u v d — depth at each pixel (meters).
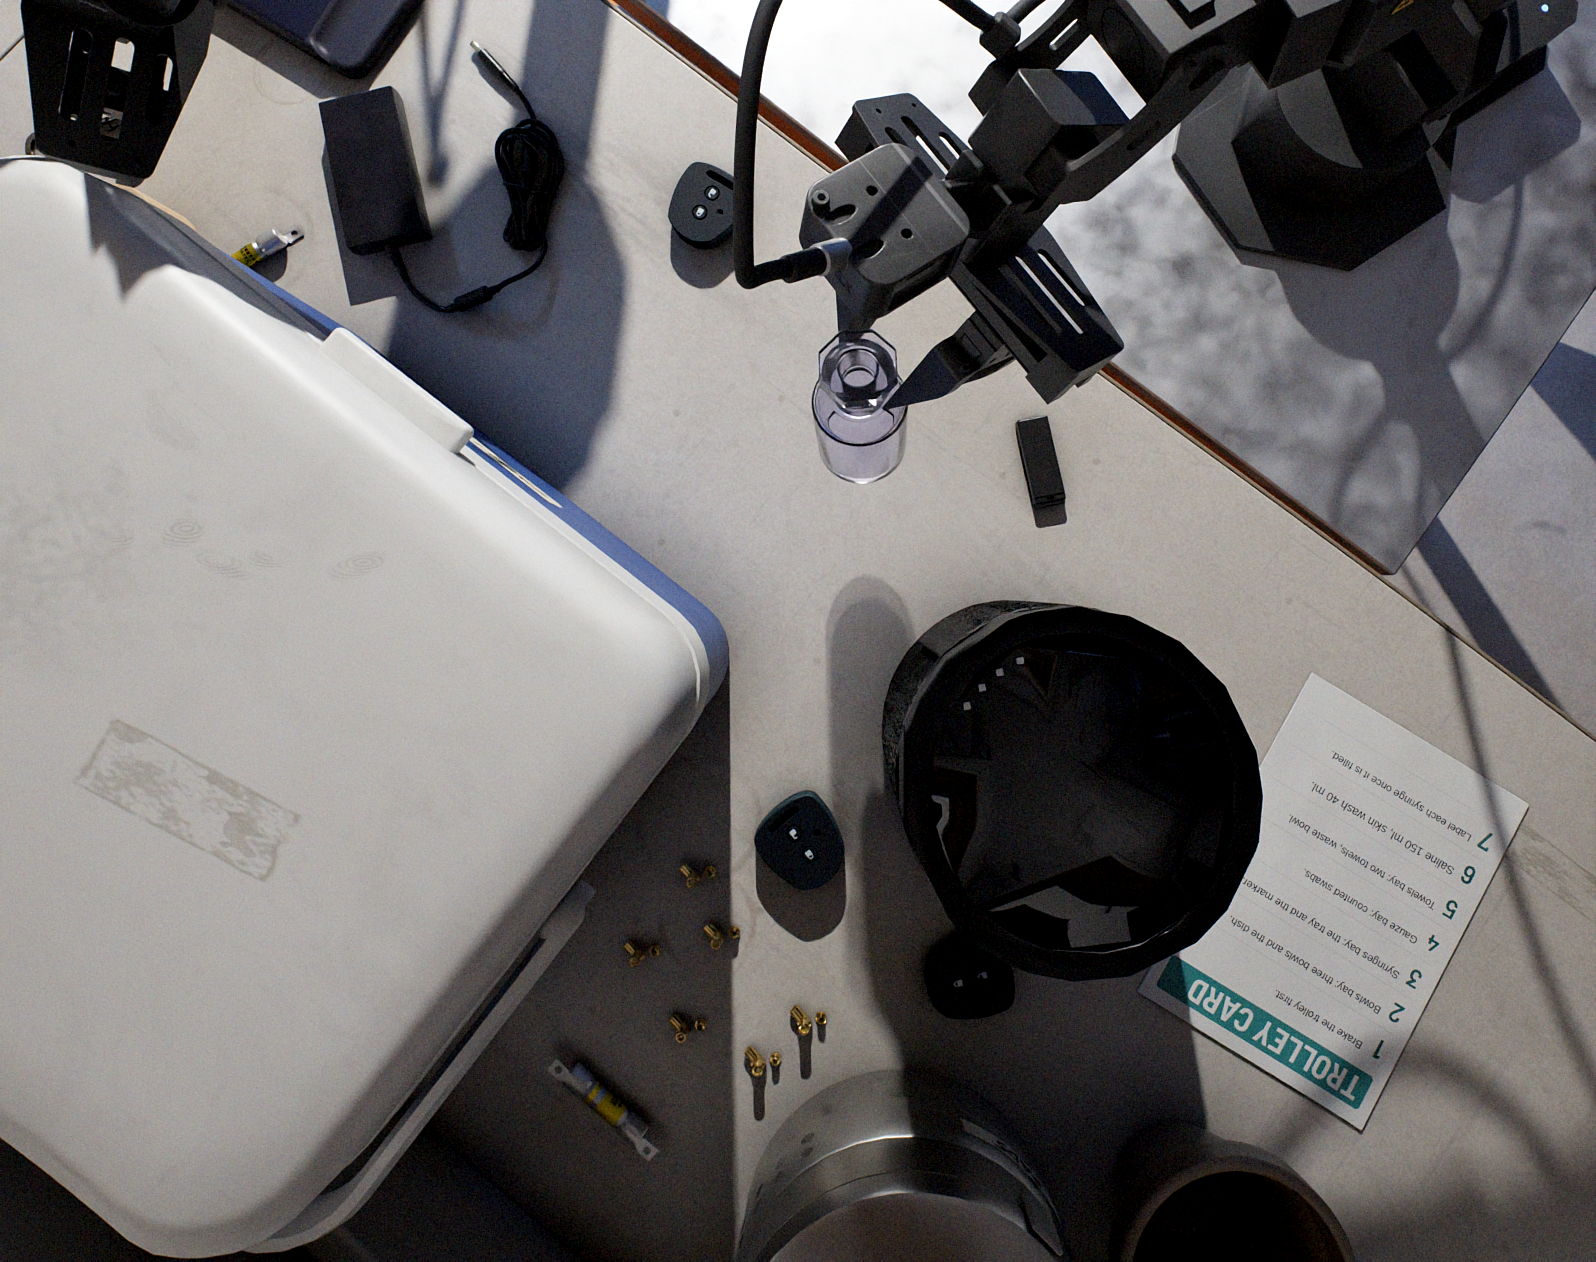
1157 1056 0.622
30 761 0.377
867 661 0.650
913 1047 0.621
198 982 0.367
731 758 0.641
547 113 0.694
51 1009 0.366
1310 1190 0.523
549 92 0.696
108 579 0.385
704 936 0.628
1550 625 1.554
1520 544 1.569
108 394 0.394
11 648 0.382
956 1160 0.522
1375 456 0.798
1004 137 0.405
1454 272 0.818
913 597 0.655
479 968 0.374
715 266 0.682
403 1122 0.457
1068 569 0.659
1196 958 0.628
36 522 0.388
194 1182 0.359
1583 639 1.552
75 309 0.398
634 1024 0.621
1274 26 0.389
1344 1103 0.618
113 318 0.398
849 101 0.830
